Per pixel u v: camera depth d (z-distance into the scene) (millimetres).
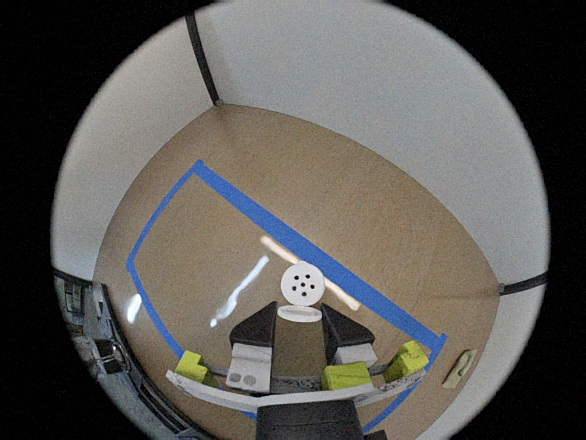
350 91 158
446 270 168
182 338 146
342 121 220
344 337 83
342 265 177
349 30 54
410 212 197
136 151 208
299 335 153
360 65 107
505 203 77
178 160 247
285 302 165
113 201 205
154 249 186
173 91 180
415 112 123
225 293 168
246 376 56
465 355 103
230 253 183
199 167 232
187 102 247
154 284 168
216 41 97
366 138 221
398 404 104
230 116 288
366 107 169
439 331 140
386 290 166
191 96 241
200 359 65
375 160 228
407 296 162
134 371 83
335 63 122
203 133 271
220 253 183
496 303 128
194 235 192
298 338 152
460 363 98
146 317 149
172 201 212
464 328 132
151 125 202
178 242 189
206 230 193
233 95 280
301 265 156
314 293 148
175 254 183
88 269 136
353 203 202
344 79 143
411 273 171
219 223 196
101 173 125
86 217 111
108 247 188
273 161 227
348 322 102
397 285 167
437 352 128
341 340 80
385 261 177
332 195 205
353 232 189
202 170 229
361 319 157
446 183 169
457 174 141
